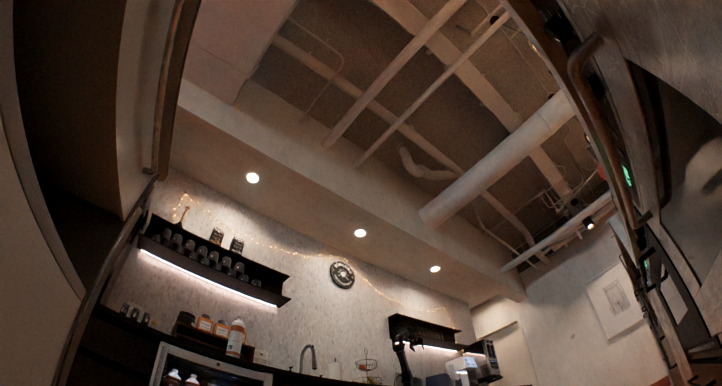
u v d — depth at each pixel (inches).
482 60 112.12
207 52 82.09
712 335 7.84
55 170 11.92
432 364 117.55
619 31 5.66
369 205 115.44
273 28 79.84
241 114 97.93
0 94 3.26
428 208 135.94
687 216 10.34
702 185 7.25
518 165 150.76
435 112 130.04
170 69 13.69
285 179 100.91
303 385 54.47
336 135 116.01
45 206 6.50
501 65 112.90
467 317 160.49
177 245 76.81
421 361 114.86
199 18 74.77
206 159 93.86
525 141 106.28
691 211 9.52
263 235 106.30
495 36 104.15
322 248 122.38
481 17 99.25
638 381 86.37
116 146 11.10
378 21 102.40
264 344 79.38
